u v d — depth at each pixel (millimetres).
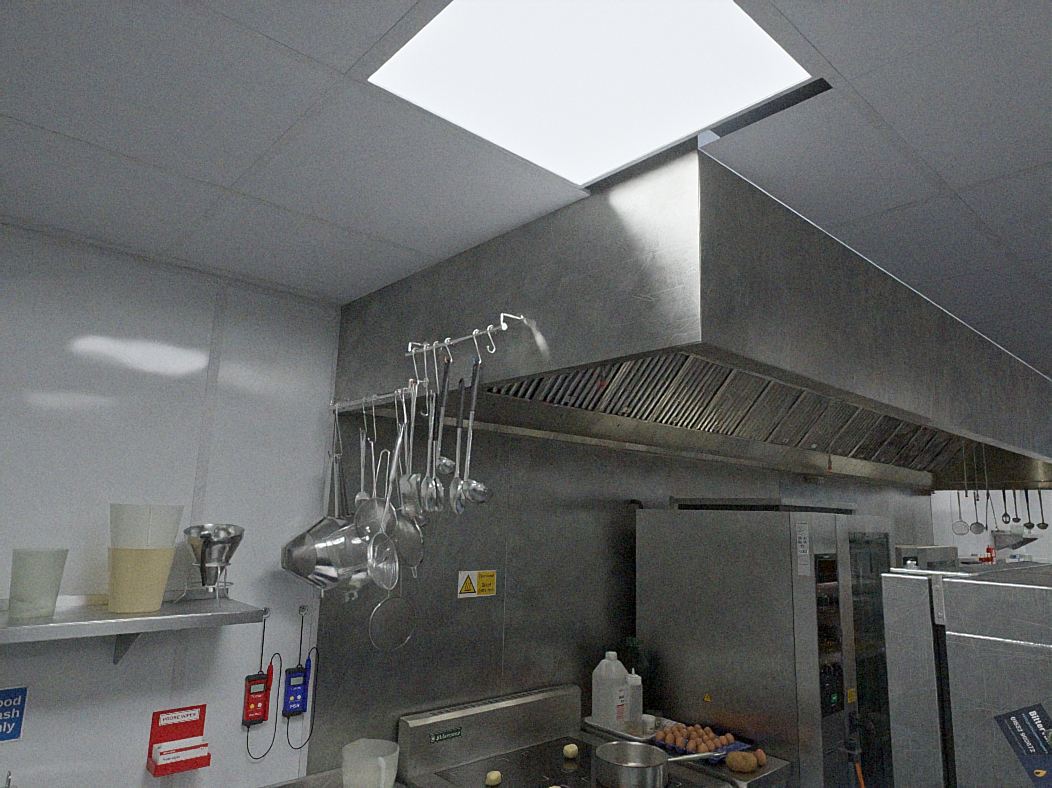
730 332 1390
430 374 2015
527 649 2963
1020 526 7874
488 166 1487
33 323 1898
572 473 3277
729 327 1389
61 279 1955
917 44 1071
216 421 2199
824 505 3139
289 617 2286
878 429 4981
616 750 2582
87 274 2001
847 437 4795
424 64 1158
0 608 1776
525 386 2846
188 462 2128
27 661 1805
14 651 1790
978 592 844
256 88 1233
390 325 2239
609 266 1524
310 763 2275
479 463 2901
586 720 3018
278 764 2208
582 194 1600
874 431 4963
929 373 2193
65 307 1954
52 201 1726
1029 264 1947
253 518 2243
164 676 2017
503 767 2534
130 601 1975
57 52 1151
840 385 1722
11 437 1836
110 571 1801
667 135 1351
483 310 1860
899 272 2037
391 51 1123
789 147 1376
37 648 1823
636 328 1438
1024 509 8779
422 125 1337
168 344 2128
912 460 5756
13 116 1347
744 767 2511
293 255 2046
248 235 1905
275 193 1645
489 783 2361
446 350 1969
